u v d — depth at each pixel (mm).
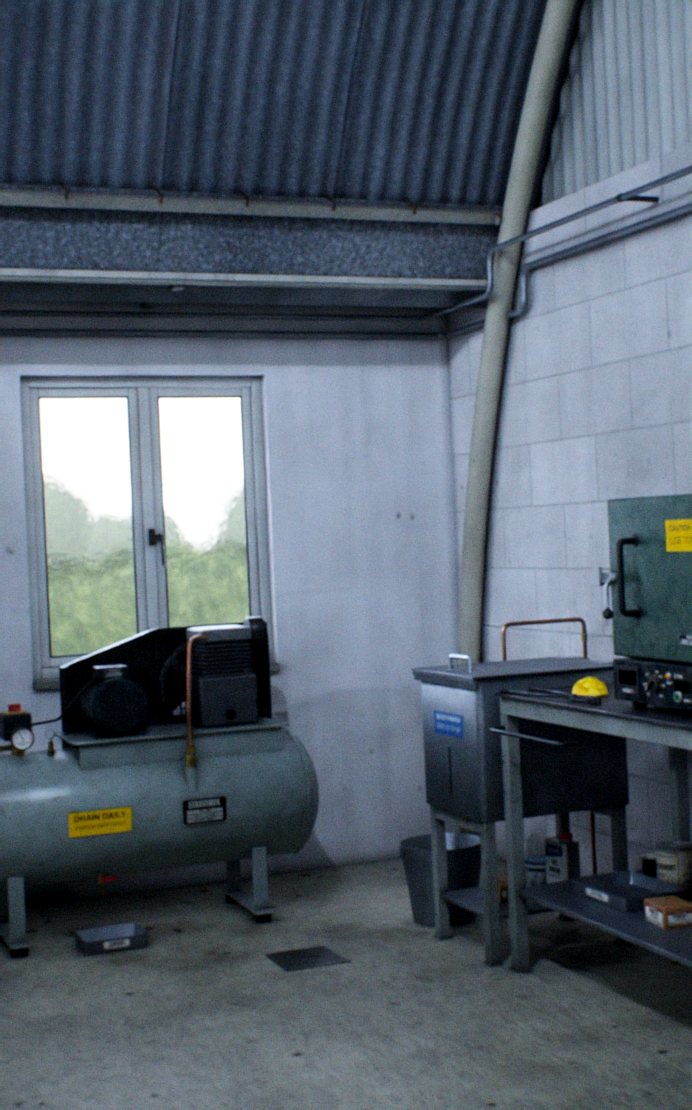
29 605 5509
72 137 4929
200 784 5011
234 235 5248
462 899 4716
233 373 5810
